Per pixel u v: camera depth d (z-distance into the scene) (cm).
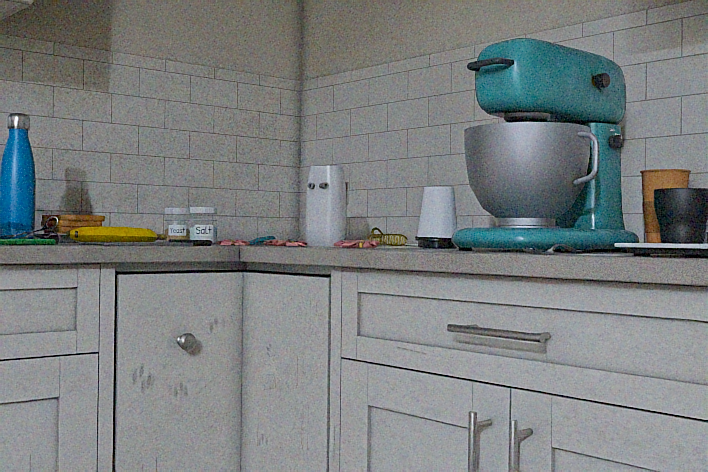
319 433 157.5
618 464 112.6
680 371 106.4
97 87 218.3
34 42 208.0
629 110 177.2
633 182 176.3
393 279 143.5
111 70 220.8
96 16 218.8
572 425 117.0
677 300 105.9
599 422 113.9
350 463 151.0
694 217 145.7
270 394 169.0
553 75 146.7
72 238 180.7
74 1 215.0
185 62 235.3
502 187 144.4
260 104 250.5
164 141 230.6
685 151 168.0
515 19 200.3
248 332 174.9
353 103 241.7
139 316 161.6
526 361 122.9
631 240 153.8
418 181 222.3
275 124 254.0
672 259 104.0
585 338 116.6
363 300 150.2
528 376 122.6
